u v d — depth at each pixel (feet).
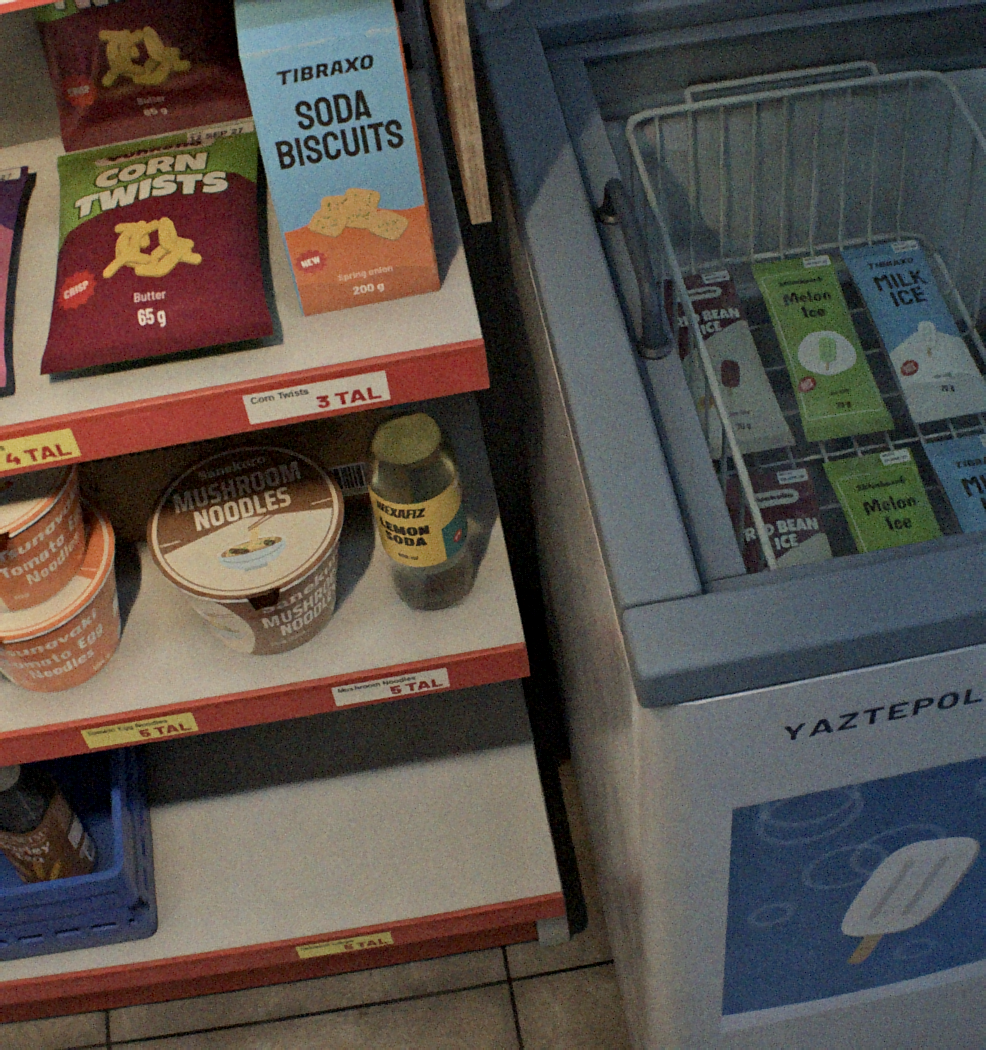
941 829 3.281
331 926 4.942
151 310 3.340
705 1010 3.799
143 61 3.681
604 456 2.973
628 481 2.932
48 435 3.336
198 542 4.014
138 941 4.955
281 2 3.043
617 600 2.801
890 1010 4.015
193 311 3.343
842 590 2.747
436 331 3.392
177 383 3.366
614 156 3.592
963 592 2.722
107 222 3.479
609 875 4.510
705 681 2.722
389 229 3.314
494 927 5.017
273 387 3.340
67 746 4.175
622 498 2.910
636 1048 4.681
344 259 3.352
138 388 3.367
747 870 3.268
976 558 2.762
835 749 2.963
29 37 3.771
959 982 3.957
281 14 3.017
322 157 3.149
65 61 3.672
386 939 4.967
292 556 3.963
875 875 3.389
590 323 3.183
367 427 4.262
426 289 3.454
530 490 5.101
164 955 4.920
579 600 3.757
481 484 4.508
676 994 3.719
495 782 5.210
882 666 2.781
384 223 3.300
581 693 4.318
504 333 4.948
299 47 2.956
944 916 3.619
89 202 3.541
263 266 3.563
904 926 3.620
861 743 2.963
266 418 3.402
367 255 3.355
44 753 4.184
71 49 3.644
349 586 4.332
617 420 3.024
